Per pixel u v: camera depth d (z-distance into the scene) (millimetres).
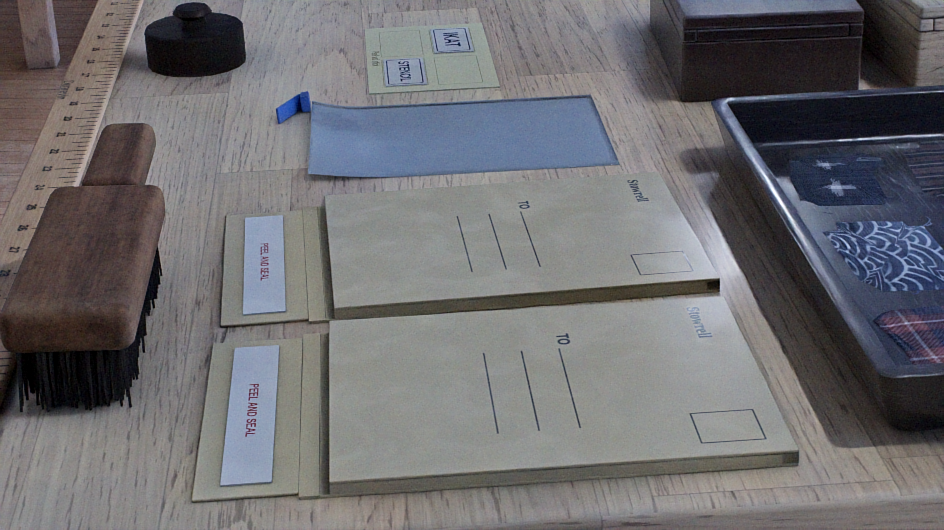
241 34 1036
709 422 620
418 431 620
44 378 646
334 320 718
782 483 594
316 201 839
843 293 661
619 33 1075
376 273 745
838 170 836
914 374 601
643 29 1082
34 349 637
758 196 794
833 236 765
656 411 628
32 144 3105
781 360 676
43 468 618
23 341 634
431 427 622
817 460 607
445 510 585
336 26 1108
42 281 655
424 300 719
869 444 616
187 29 1027
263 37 1090
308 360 684
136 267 670
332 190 852
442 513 583
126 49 1070
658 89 976
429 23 1108
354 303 718
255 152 903
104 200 733
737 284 740
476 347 678
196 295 746
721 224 799
